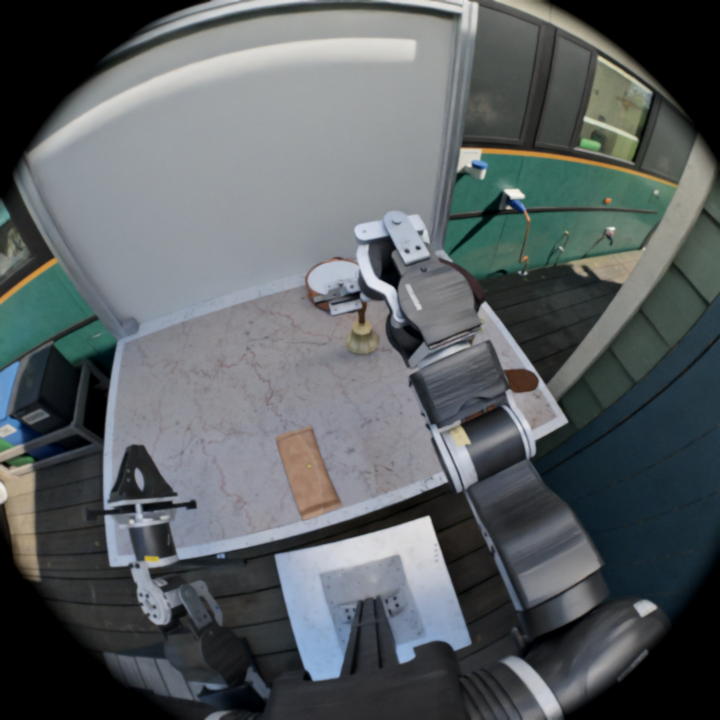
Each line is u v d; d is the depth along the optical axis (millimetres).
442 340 240
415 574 710
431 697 98
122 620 830
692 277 303
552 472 815
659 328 400
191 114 433
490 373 245
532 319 1849
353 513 523
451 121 596
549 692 82
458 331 242
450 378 246
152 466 323
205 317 790
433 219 866
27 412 878
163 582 251
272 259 814
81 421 1126
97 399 1387
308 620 635
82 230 497
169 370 693
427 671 134
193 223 637
